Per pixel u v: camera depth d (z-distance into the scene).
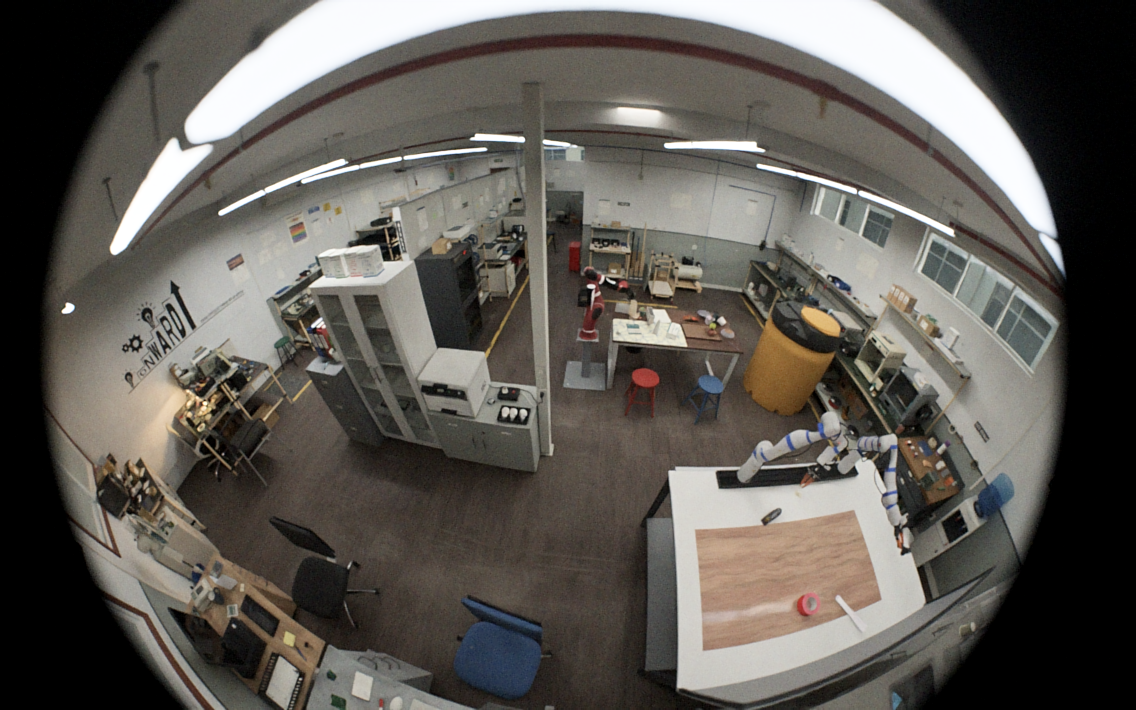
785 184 4.250
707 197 4.813
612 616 1.643
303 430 2.905
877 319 2.607
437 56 0.476
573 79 1.048
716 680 0.726
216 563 0.950
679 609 1.053
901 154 0.647
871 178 1.345
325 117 0.964
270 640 0.740
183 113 0.106
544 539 2.165
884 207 2.272
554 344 4.288
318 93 0.623
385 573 1.812
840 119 0.674
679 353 4.094
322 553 1.349
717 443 2.850
